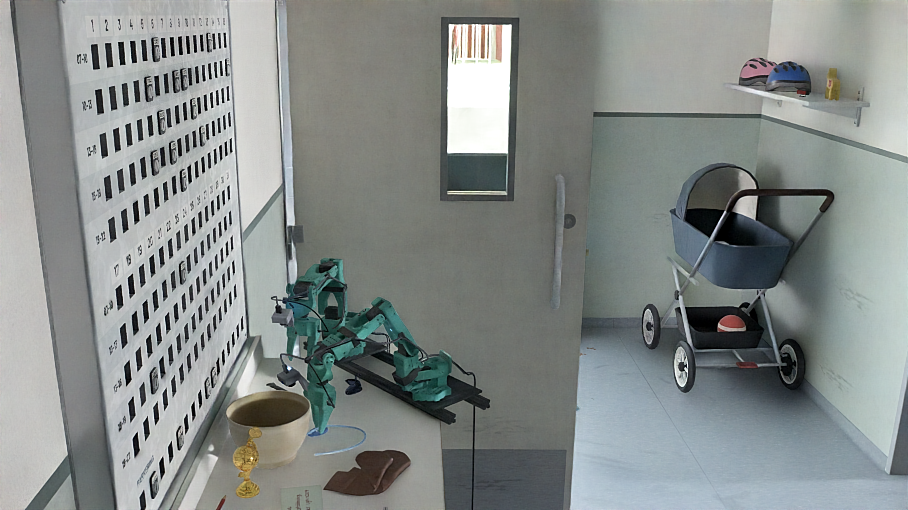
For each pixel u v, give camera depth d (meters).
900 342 3.202
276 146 2.403
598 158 4.558
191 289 1.332
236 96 1.864
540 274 2.629
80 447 0.947
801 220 4.053
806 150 3.996
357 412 1.813
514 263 2.619
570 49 2.437
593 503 3.075
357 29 2.418
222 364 1.536
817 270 3.889
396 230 2.587
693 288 4.792
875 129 3.379
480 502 2.857
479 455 2.806
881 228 3.338
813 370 3.926
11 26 0.815
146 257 1.102
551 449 2.802
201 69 1.384
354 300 2.650
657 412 3.794
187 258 1.317
